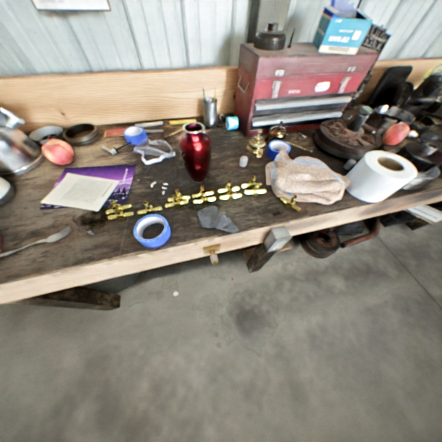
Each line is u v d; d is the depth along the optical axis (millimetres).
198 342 1064
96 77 640
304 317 1160
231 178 602
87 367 983
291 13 716
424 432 874
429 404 933
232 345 1060
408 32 884
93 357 1009
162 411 892
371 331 1123
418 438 862
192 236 463
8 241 440
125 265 481
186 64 781
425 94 939
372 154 528
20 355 1006
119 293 1215
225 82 759
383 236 1552
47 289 485
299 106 702
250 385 958
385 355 1052
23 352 1014
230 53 781
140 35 660
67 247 435
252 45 612
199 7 638
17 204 510
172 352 1033
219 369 994
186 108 809
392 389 964
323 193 529
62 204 513
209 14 659
